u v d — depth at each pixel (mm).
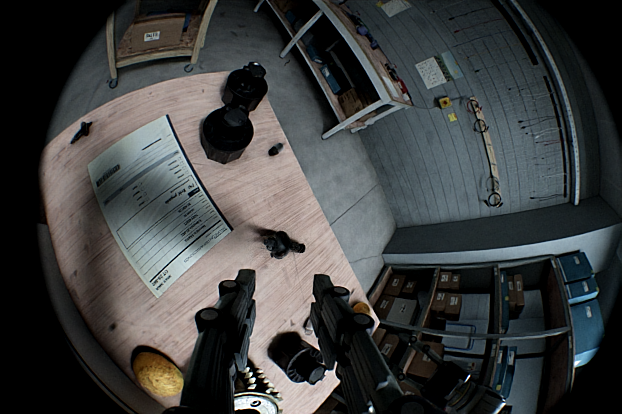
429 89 1276
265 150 265
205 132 159
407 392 645
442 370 182
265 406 116
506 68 652
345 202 1645
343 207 1614
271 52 1219
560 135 527
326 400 750
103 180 81
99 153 71
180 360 113
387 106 1639
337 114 1432
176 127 161
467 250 1274
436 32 863
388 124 1746
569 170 558
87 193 60
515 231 1035
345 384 61
